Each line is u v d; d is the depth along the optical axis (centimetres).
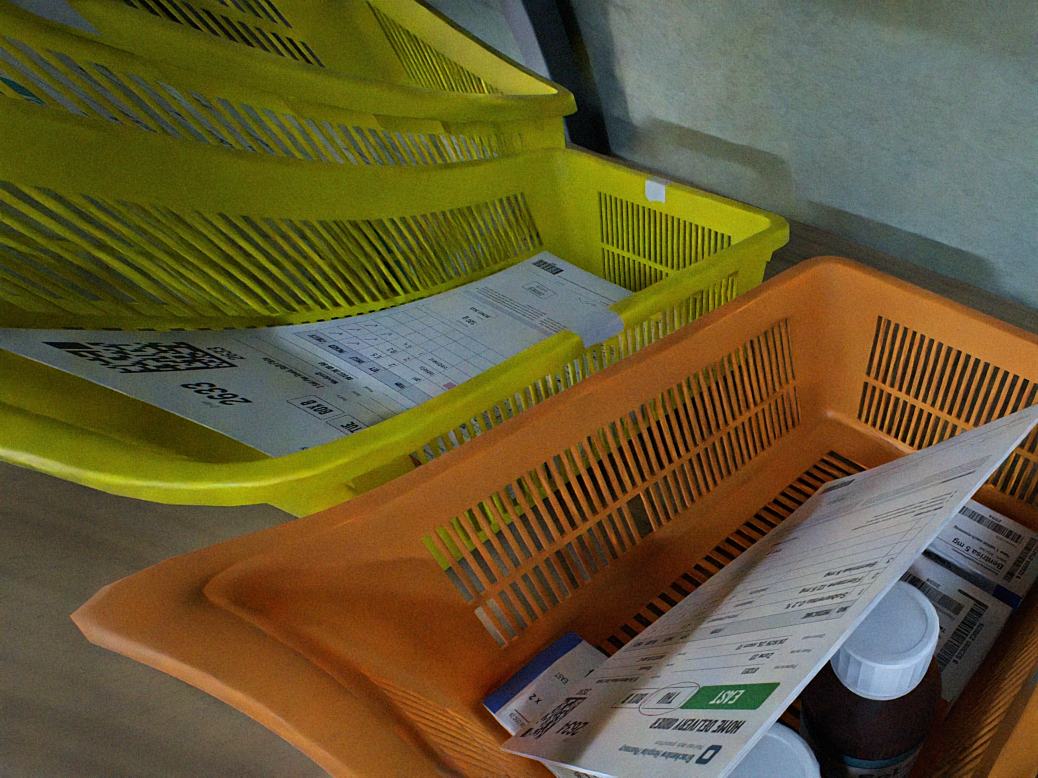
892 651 16.2
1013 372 31.7
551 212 44.8
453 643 23.7
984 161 53.9
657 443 29.0
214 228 38.6
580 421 25.0
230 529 30.3
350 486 22.6
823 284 34.8
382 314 35.4
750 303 30.7
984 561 30.1
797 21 55.7
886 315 34.3
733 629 19.0
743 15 58.4
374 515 19.6
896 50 52.3
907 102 54.4
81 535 29.8
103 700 25.3
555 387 29.0
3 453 20.0
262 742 24.0
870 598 15.1
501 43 79.3
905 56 52.2
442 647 23.3
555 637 27.3
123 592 17.2
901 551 17.2
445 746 16.8
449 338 34.4
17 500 30.9
